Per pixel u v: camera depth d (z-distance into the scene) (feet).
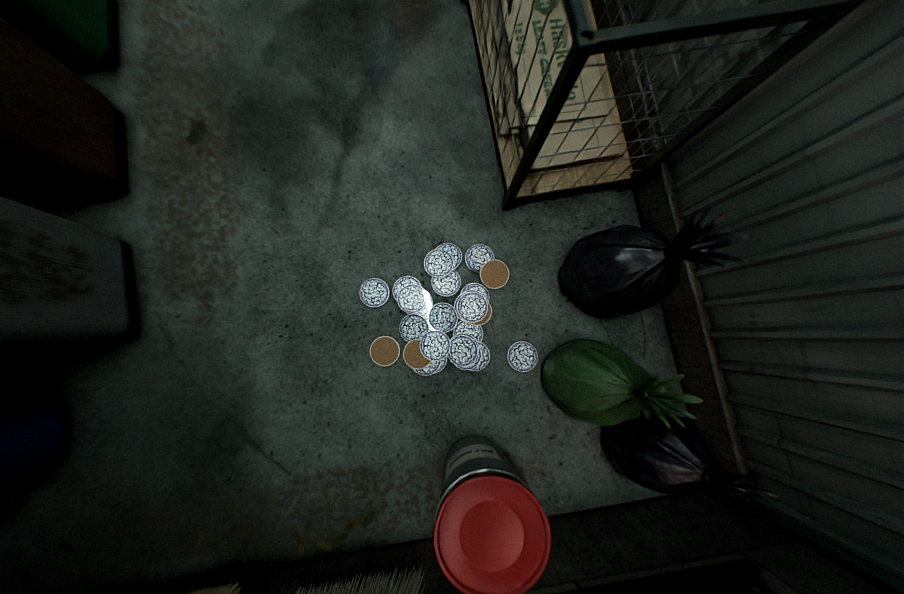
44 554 2.550
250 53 3.031
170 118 2.961
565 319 2.738
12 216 1.993
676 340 2.625
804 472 1.864
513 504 1.719
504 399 2.667
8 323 1.877
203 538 2.550
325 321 2.746
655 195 2.584
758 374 2.034
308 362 2.708
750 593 1.762
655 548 2.046
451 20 3.060
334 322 2.745
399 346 2.719
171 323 2.750
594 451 2.618
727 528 2.111
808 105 1.537
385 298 2.736
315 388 2.684
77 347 2.573
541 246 2.810
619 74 2.765
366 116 2.954
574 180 2.506
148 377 2.701
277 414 2.662
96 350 2.728
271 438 2.641
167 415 2.665
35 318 2.008
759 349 2.007
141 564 2.539
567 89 1.438
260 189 2.881
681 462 1.947
